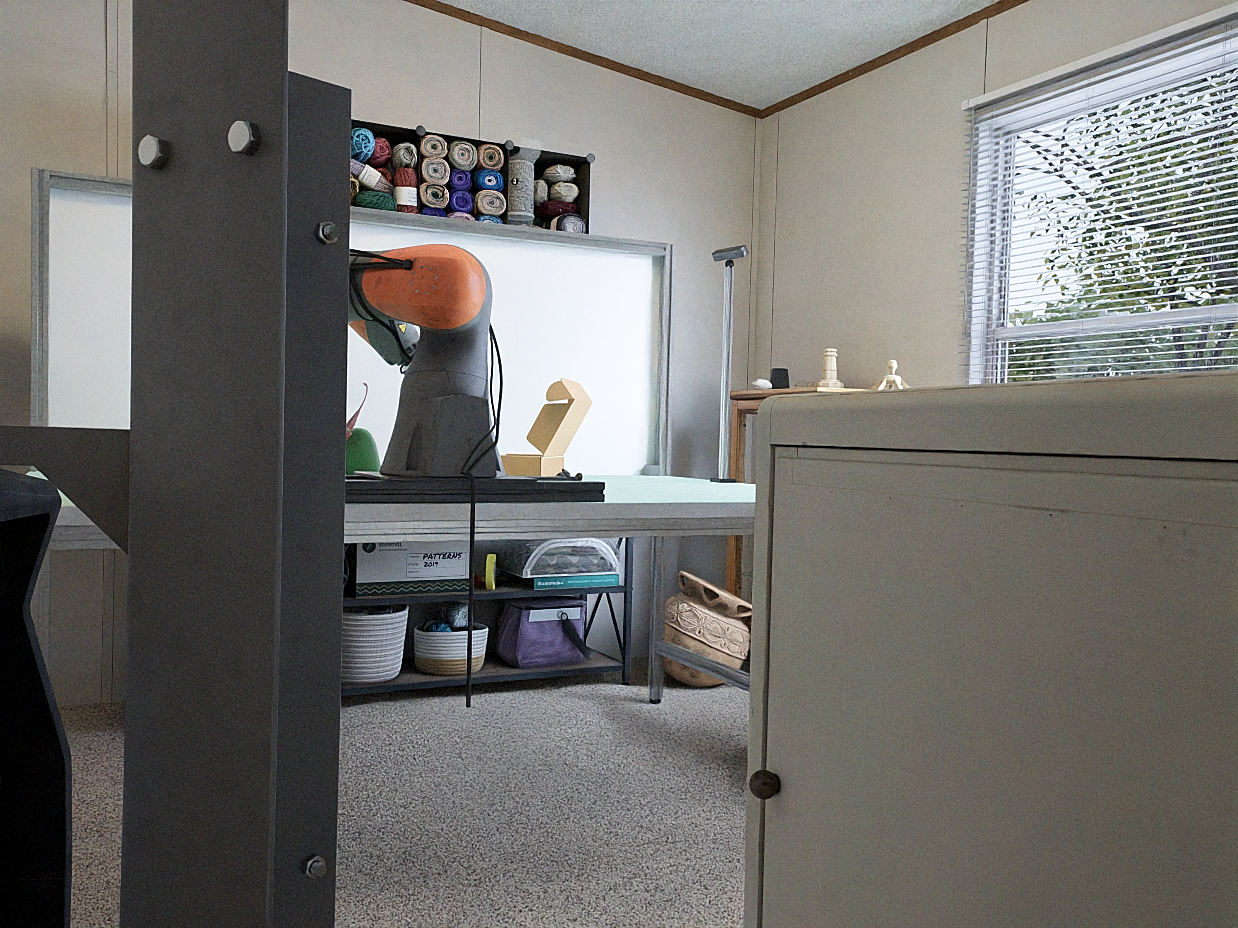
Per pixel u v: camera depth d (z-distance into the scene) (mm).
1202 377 623
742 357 4518
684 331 4383
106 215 2863
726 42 3893
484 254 3320
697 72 4192
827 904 982
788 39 3811
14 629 728
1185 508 624
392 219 3161
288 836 751
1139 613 654
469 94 3927
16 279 3295
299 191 737
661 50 4035
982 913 784
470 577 1910
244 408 518
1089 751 690
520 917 1997
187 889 542
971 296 3399
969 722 799
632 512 2123
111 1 3382
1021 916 747
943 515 830
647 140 4272
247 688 519
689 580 3798
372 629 3426
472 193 3642
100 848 2275
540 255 3400
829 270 4099
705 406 4443
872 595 919
